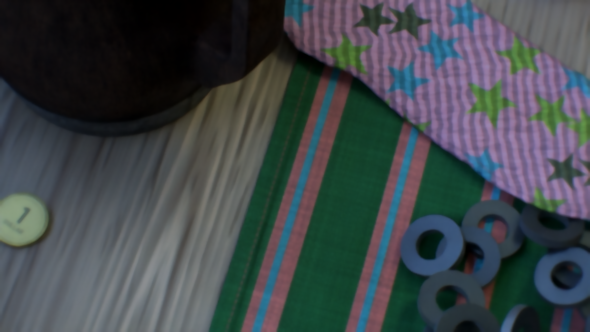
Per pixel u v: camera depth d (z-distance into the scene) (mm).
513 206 571
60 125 579
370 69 590
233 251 562
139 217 567
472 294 535
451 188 574
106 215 567
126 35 501
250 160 580
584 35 614
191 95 567
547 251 559
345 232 563
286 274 554
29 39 502
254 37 483
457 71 594
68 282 553
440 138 579
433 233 564
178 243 562
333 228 564
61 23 492
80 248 560
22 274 554
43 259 557
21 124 585
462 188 574
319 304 549
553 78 595
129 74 514
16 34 503
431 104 586
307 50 594
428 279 538
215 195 573
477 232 554
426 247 561
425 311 530
